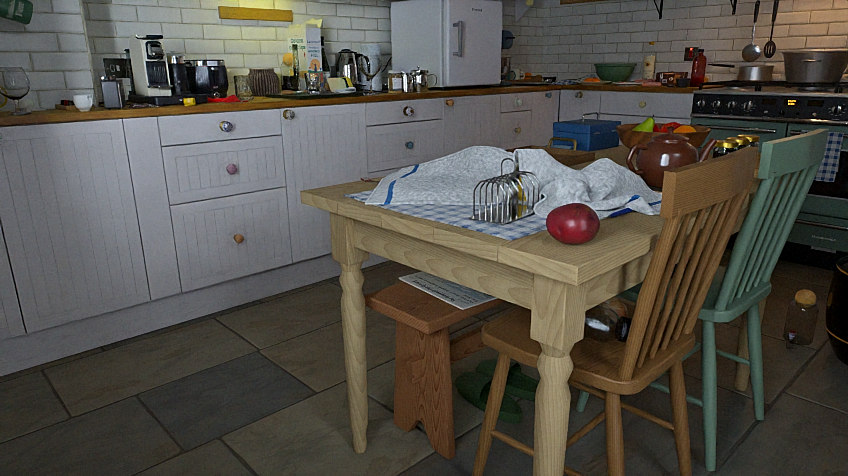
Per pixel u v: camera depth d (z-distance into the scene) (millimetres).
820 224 2925
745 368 1921
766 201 1400
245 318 2553
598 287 1086
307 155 2712
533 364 1278
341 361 2175
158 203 2294
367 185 1513
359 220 1296
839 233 2925
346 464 1616
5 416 1856
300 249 2794
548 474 1118
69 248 2112
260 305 2689
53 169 2026
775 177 1375
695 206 1029
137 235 2265
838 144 2797
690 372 2072
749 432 1740
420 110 3133
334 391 1976
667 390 1629
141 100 2393
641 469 1583
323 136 2750
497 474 1570
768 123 3054
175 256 2384
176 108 2246
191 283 2455
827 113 2857
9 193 1953
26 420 1833
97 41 2542
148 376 2085
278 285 2811
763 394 1773
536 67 4663
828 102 2845
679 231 1076
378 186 1473
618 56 4215
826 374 2049
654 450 1660
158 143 2247
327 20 3291
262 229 2632
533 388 1932
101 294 2220
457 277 1208
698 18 3771
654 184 1421
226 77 2686
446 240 1102
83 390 2000
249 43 3009
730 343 2281
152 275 2336
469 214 1200
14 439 1741
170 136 2272
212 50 2888
